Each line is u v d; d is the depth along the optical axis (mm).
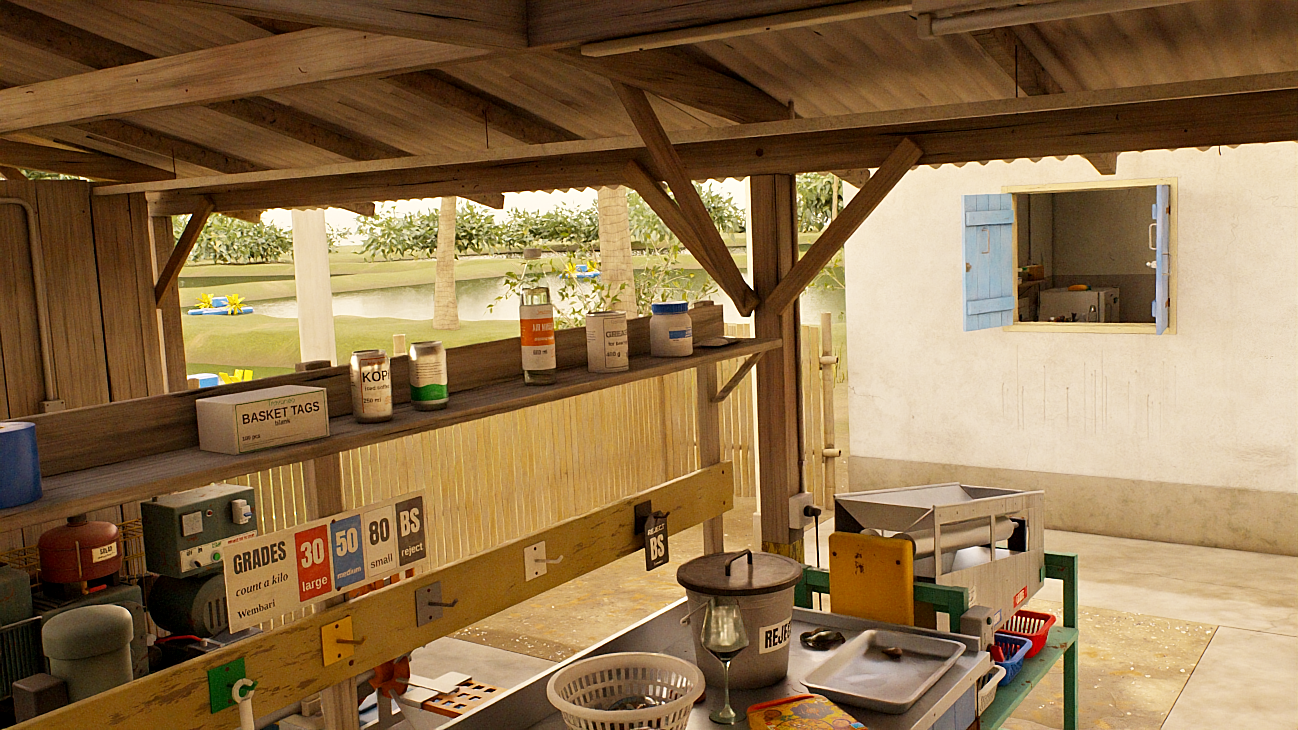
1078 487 6387
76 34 3157
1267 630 4863
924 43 2653
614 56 2528
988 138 2757
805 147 3028
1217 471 5988
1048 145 2681
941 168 6615
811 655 2552
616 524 2456
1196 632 4877
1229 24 2372
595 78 3058
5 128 3449
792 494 3195
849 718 2130
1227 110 2464
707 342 2587
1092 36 2467
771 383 3160
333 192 4078
